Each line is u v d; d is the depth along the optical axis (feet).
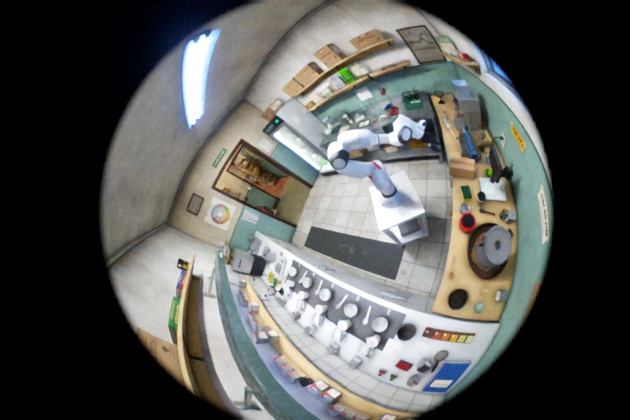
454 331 1.026
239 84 4.029
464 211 1.946
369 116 5.473
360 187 8.045
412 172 6.027
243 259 5.154
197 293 2.177
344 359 1.988
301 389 0.878
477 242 1.217
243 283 3.677
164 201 3.422
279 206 14.674
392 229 5.743
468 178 2.010
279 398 0.270
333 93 5.065
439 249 4.003
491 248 1.022
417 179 5.715
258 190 13.699
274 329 2.132
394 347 1.593
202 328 1.294
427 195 5.117
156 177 2.124
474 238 1.598
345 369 1.622
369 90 4.679
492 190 1.445
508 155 0.917
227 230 7.276
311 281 3.620
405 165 6.452
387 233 3.855
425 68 2.294
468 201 1.930
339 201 8.757
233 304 1.446
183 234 5.007
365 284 3.914
